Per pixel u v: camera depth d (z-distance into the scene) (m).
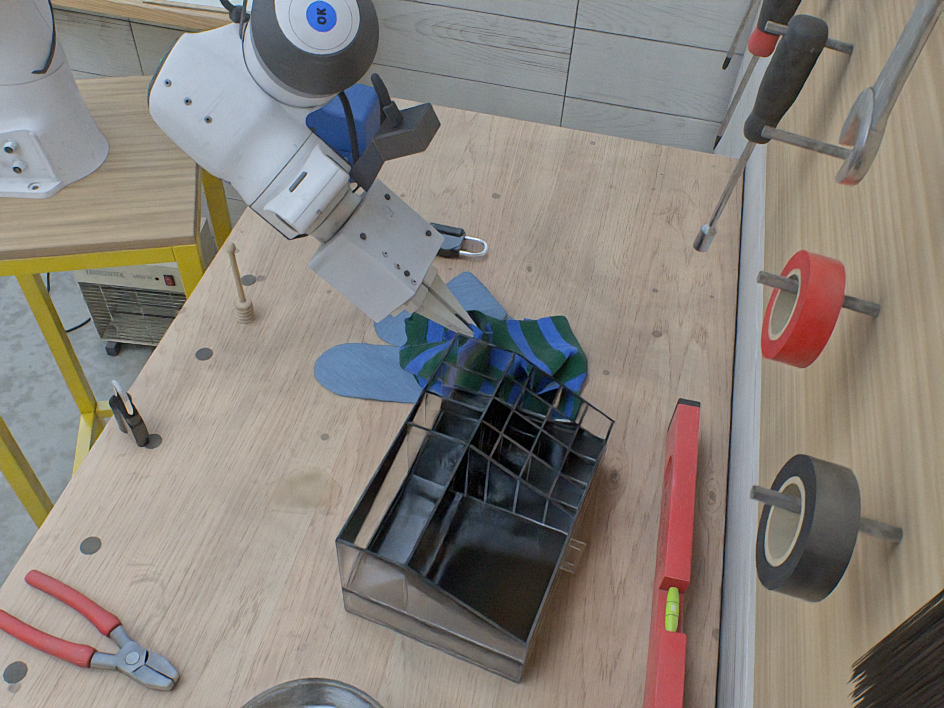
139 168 1.183
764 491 0.377
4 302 2.209
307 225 0.724
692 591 0.793
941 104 0.437
